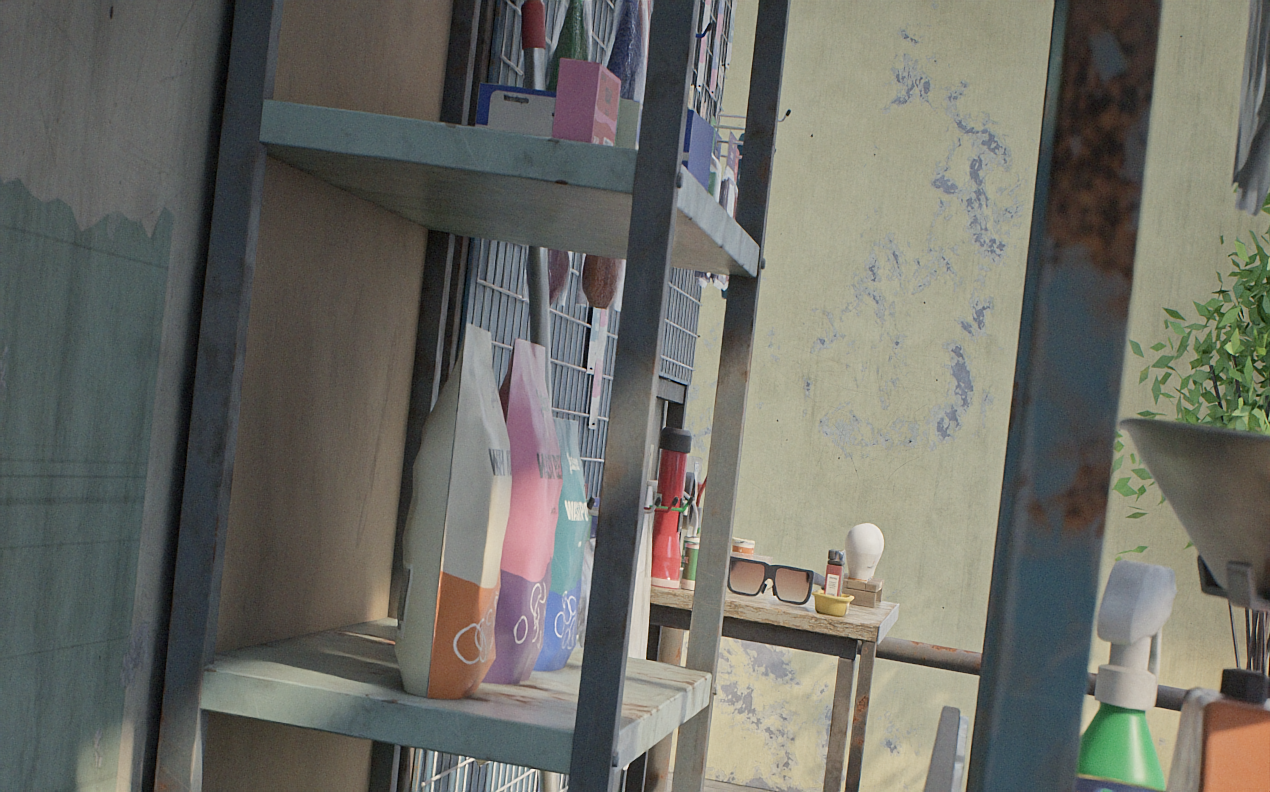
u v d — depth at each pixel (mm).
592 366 3831
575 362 3717
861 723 5080
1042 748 725
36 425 1807
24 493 1801
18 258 1732
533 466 2342
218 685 2128
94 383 1913
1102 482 717
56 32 1746
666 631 5360
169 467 2118
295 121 2086
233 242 2099
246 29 2085
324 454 2522
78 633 1948
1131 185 710
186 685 2130
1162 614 1687
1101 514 718
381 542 2806
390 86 2593
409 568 2177
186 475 2118
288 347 2347
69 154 1802
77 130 1811
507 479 2211
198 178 2094
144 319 2006
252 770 2405
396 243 2703
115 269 1925
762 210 2782
